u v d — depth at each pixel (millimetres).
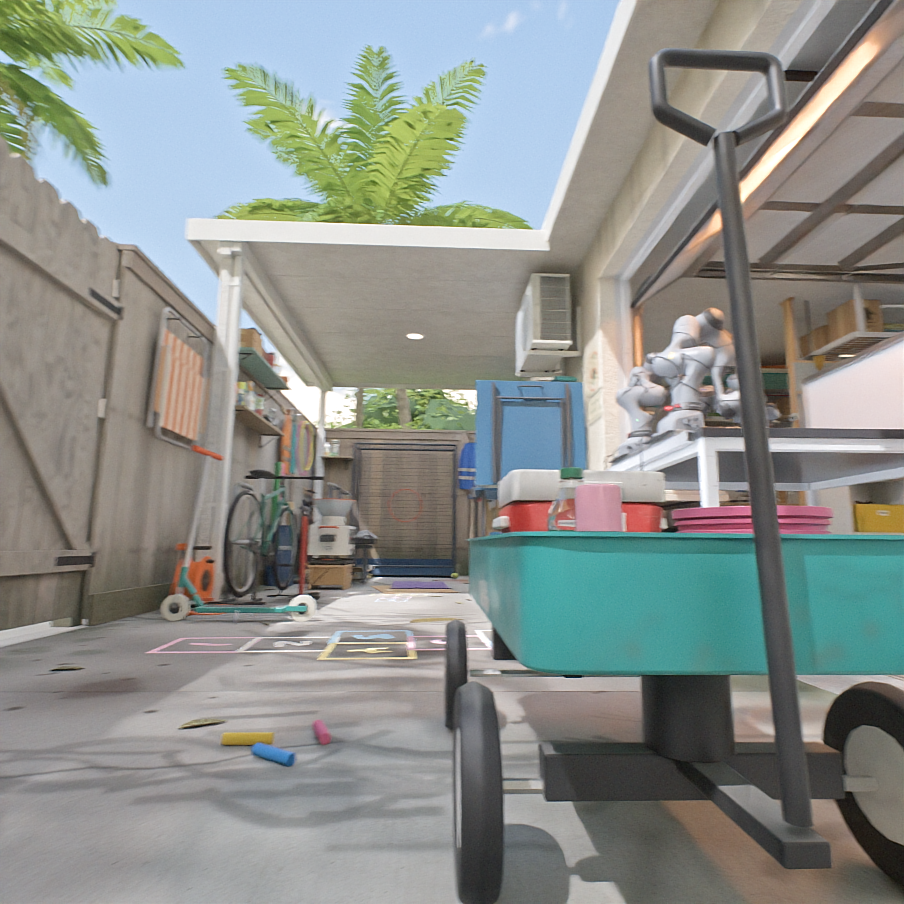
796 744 453
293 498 5960
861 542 540
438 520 7092
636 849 706
